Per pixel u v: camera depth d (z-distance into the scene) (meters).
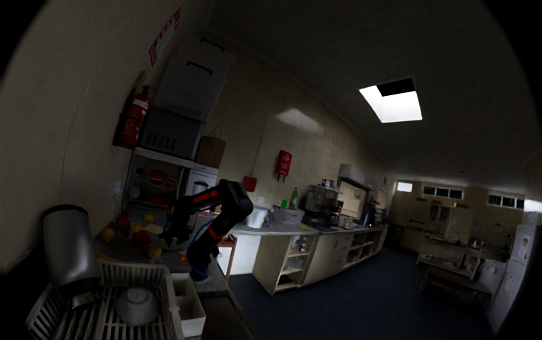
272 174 2.048
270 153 1.999
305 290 1.799
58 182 0.209
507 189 1.714
